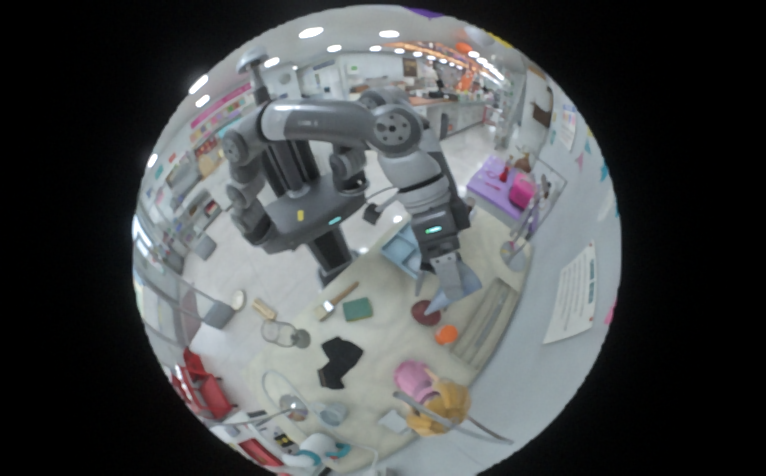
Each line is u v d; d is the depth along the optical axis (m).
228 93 1.187
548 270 0.340
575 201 0.251
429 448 0.186
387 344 0.459
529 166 0.982
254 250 1.778
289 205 0.604
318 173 0.686
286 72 1.756
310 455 0.158
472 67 3.434
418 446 0.221
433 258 0.205
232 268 1.673
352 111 0.147
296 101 0.148
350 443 0.272
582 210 0.202
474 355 0.395
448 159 2.406
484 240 0.608
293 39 0.524
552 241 0.382
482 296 0.498
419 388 0.212
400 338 0.465
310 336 0.482
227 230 2.067
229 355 1.100
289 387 0.384
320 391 0.384
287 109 0.147
